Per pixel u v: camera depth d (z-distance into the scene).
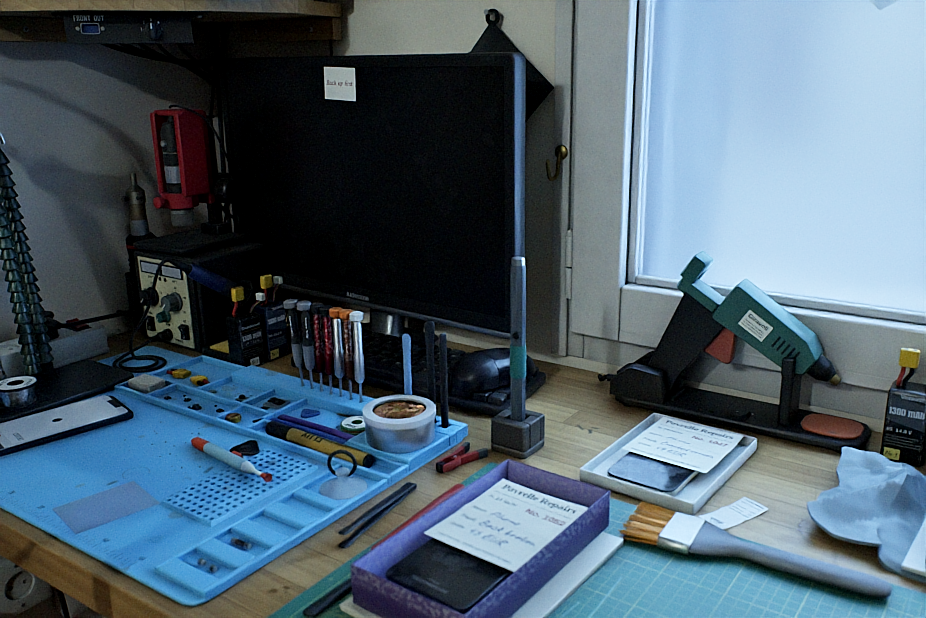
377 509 0.747
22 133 1.129
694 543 0.683
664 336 0.953
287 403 0.995
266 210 1.233
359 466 0.825
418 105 1.011
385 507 0.765
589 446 0.884
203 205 1.378
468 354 0.997
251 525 0.727
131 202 1.221
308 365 0.999
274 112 1.172
